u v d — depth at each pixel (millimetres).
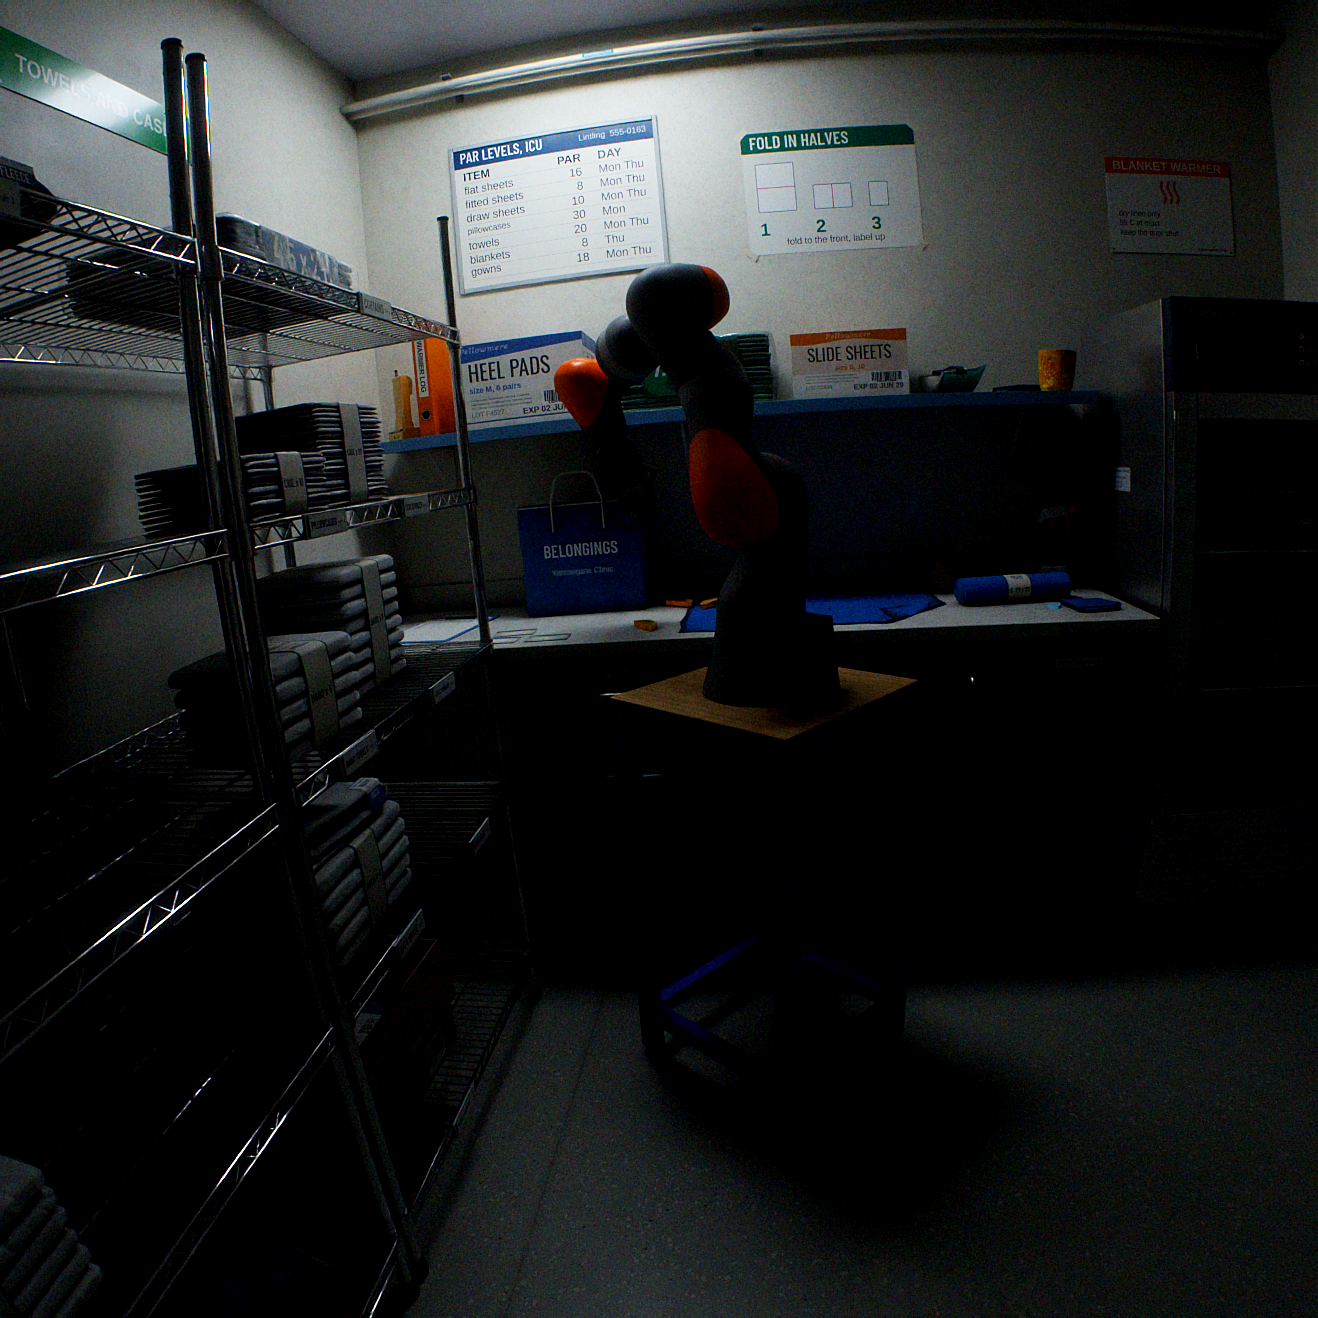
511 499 2527
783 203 2169
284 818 1030
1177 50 1843
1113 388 1938
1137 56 1872
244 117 1705
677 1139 1604
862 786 2026
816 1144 1547
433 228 2333
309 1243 1369
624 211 2240
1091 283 2086
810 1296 1207
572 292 2330
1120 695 1807
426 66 2193
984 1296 1149
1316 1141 1271
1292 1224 1120
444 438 2203
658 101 2137
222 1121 1395
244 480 1022
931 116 2032
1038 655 1816
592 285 2316
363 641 1480
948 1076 1679
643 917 1768
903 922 1708
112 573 1381
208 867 1207
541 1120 1688
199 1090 971
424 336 1738
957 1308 1137
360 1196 1487
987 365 2203
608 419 1876
